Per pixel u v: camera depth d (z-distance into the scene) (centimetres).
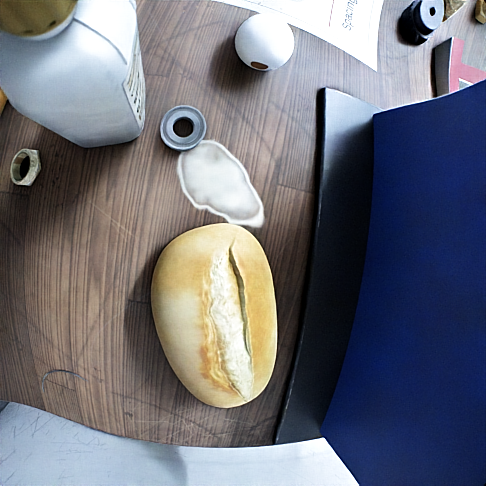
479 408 9.6
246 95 19.7
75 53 5.9
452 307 12.5
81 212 18.6
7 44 5.2
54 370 19.4
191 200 20.0
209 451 49.0
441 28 22.4
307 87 20.5
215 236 16.7
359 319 22.5
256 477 41.6
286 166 21.1
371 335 20.6
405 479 12.6
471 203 11.3
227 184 20.4
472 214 11.3
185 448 48.4
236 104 19.6
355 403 20.6
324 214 21.4
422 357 14.3
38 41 5.3
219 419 23.3
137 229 19.6
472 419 9.8
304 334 22.6
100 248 19.2
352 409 20.8
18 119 15.9
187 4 17.2
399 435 13.9
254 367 16.8
